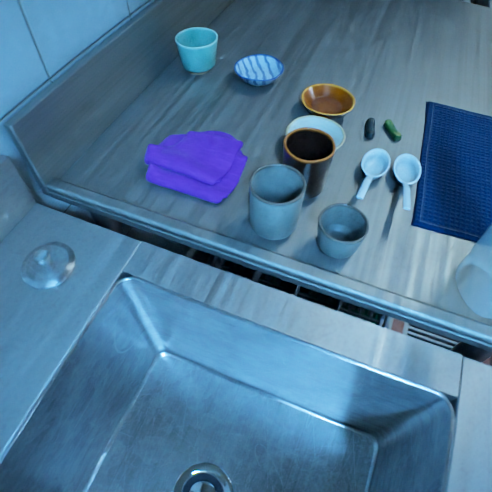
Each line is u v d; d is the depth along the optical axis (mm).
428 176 572
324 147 519
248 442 596
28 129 485
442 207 536
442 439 380
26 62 471
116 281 472
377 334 431
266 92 695
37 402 385
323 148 522
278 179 489
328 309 449
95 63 560
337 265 483
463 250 497
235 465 577
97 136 621
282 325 437
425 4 933
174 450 588
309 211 534
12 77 459
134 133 628
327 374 468
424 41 818
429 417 427
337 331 433
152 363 666
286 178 483
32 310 445
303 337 429
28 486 408
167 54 733
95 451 554
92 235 509
